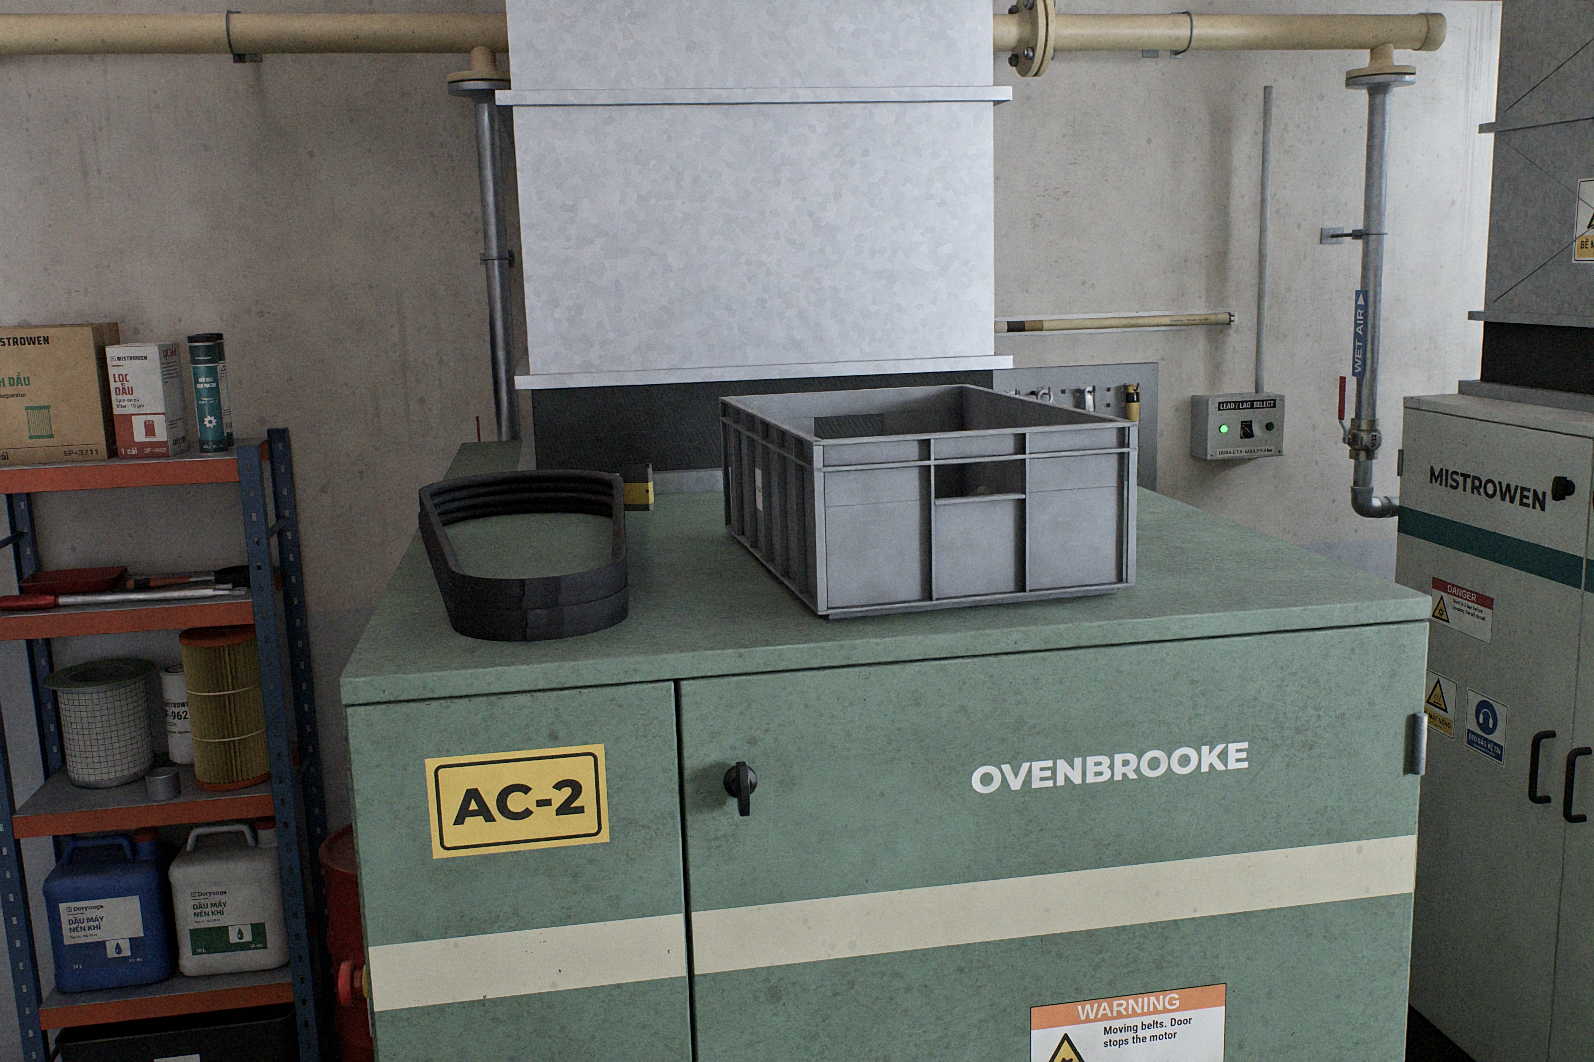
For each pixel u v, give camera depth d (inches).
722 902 49.30
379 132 118.17
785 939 49.96
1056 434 51.95
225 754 113.89
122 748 115.50
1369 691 52.38
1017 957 51.75
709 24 77.18
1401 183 135.22
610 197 77.88
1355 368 130.51
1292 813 52.73
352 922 115.93
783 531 55.90
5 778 109.50
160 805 112.01
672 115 77.69
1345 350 137.28
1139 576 56.64
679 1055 50.05
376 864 46.87
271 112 116.42
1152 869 52.08
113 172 115.11
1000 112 127.15
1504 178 114.34
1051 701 50.16
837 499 50.29
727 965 49.74
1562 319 107.50
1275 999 54.05
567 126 76.82
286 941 118.77
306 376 120.60
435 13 117.29
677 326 79.79
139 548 120.69
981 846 50.69
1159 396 134.71
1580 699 100.68
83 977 114.98
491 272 114.19
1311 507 139.63
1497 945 111.63
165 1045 115.99
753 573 59.21
